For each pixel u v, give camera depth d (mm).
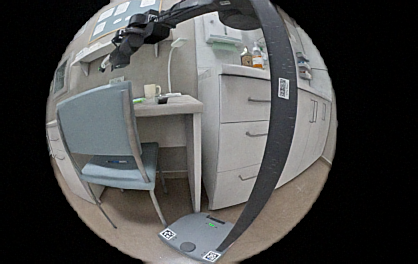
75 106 248
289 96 99
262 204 140
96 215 451
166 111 387
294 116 100
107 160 516
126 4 563
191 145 555
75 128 272
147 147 693
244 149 519
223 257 275
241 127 488
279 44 85
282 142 115
